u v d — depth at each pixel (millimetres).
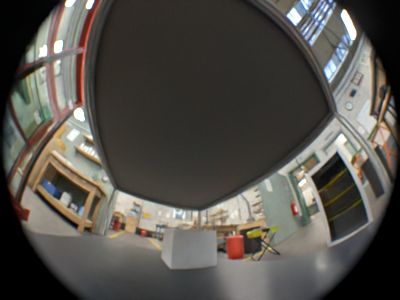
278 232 1515
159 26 205
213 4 154
